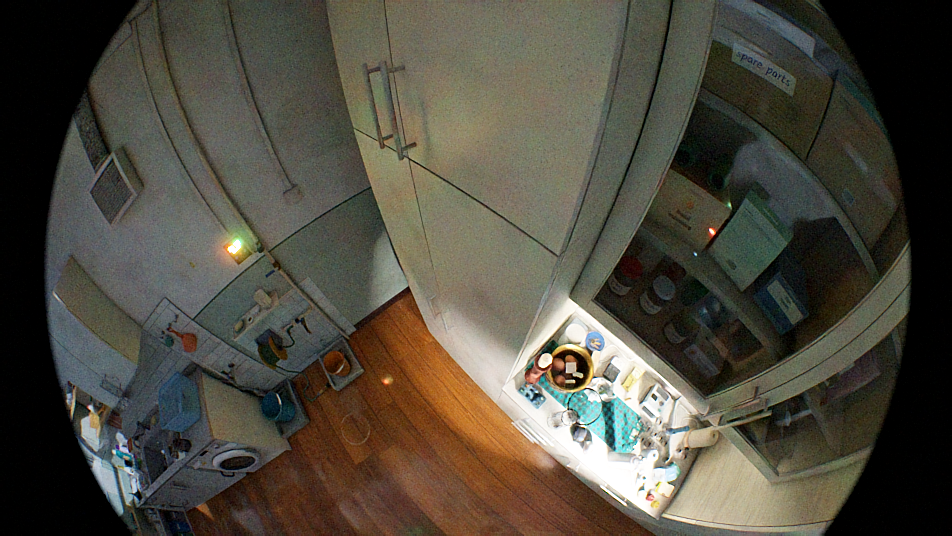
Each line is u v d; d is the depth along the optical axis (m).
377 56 0.352
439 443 1.553
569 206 0.271
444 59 0.258
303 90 0.765
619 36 0.118
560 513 1.175
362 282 1.838
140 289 0.441
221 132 0.575
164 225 0.507
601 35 0.123
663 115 0.239
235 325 1.071
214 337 0.983
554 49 0.161
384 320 2.168
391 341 2.048
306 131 0.912
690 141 0.319
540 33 0.157
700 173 0.336
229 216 0.819
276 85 0.651
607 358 1.088
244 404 1.198
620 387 0.994
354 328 2.073
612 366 1.046
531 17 0.149
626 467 0.649
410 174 0.554
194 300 0.798
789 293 0.210
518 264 0.426
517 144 0.273
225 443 0.782
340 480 1.294
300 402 1.627
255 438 1.058
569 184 0.253
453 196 0.463
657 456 0.697
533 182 0.292
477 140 0.320
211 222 0.744
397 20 0.253
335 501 1.171
